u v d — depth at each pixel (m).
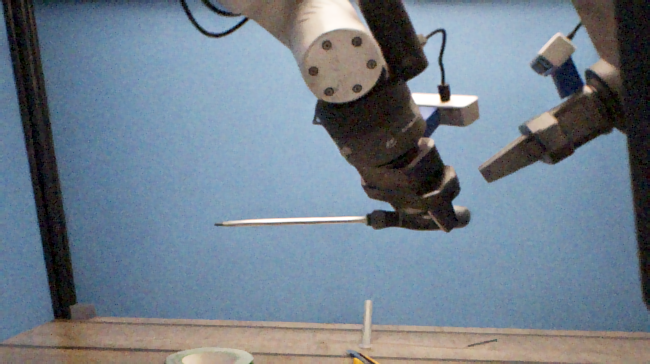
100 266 1.305
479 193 1.186
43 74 1.159
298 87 1.135
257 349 1.105
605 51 0.264
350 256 1.255
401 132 0.547
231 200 1.228
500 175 0.622
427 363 1.032
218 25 1.103
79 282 1.323
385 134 0.543
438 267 1.251
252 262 1.276
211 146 1.189
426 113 0.601
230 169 1.203
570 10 1.053
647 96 0.210
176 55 1.128
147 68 1.141
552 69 0.568
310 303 1.303
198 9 1.095
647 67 0.207
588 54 1.078
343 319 1.312
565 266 1.231
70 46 1.136
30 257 1.215
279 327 1.275
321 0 0.490
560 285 1.247
